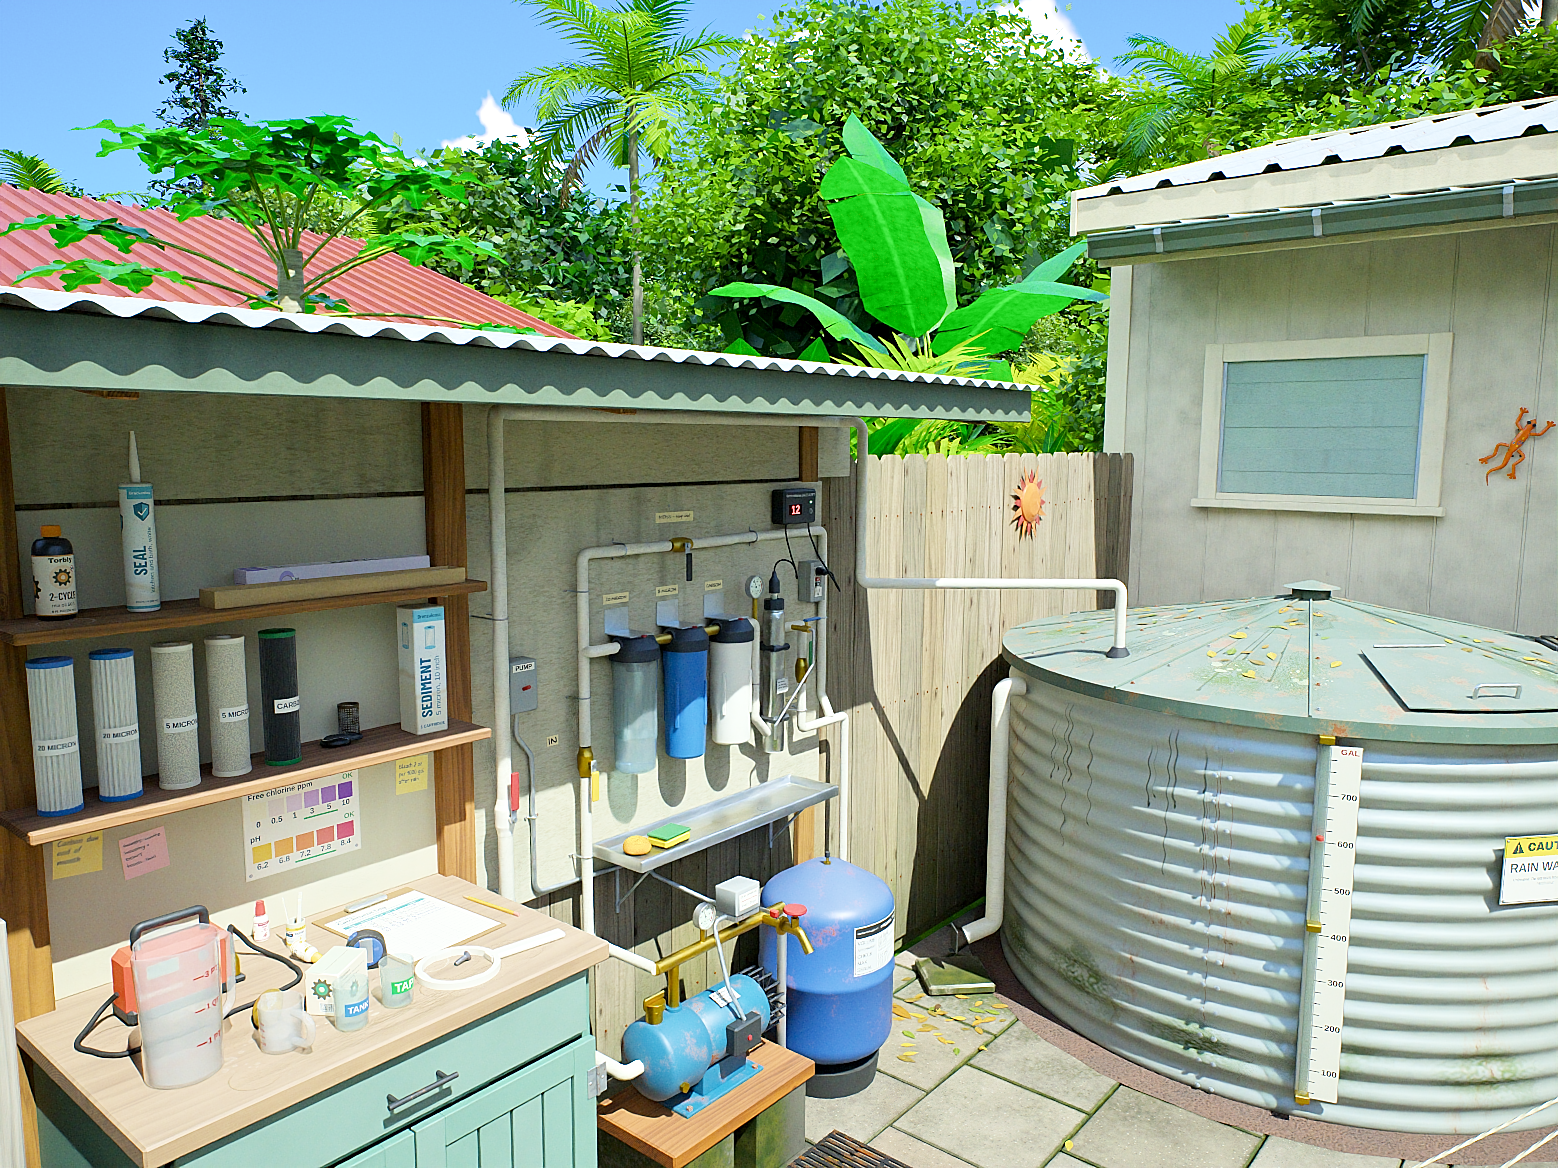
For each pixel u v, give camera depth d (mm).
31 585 1840
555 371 1848
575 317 23044
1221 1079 3181
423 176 3785
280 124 3461
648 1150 2586
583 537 2720
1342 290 4688
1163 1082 3244
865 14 19808
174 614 1849
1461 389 4451
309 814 2246
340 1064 1740
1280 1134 3009
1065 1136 2998
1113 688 3265
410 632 2262
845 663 3653
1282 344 4816
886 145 21614
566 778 2746
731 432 3115
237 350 1451
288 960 2057
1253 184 4787
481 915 2267
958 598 4174
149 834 2015
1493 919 2934
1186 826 3159
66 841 1912
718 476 3090
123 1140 1569
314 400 2183
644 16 32660
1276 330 4868
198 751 2070
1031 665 3617
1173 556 5250
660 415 2833
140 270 3232
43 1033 1820
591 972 2900
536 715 2657
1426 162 4377
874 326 23659
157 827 2026
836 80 21949
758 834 3381
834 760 3654
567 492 2670
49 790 1778
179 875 2063
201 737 2072
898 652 3889
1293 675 3188
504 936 2181
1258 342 4877
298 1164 1720
